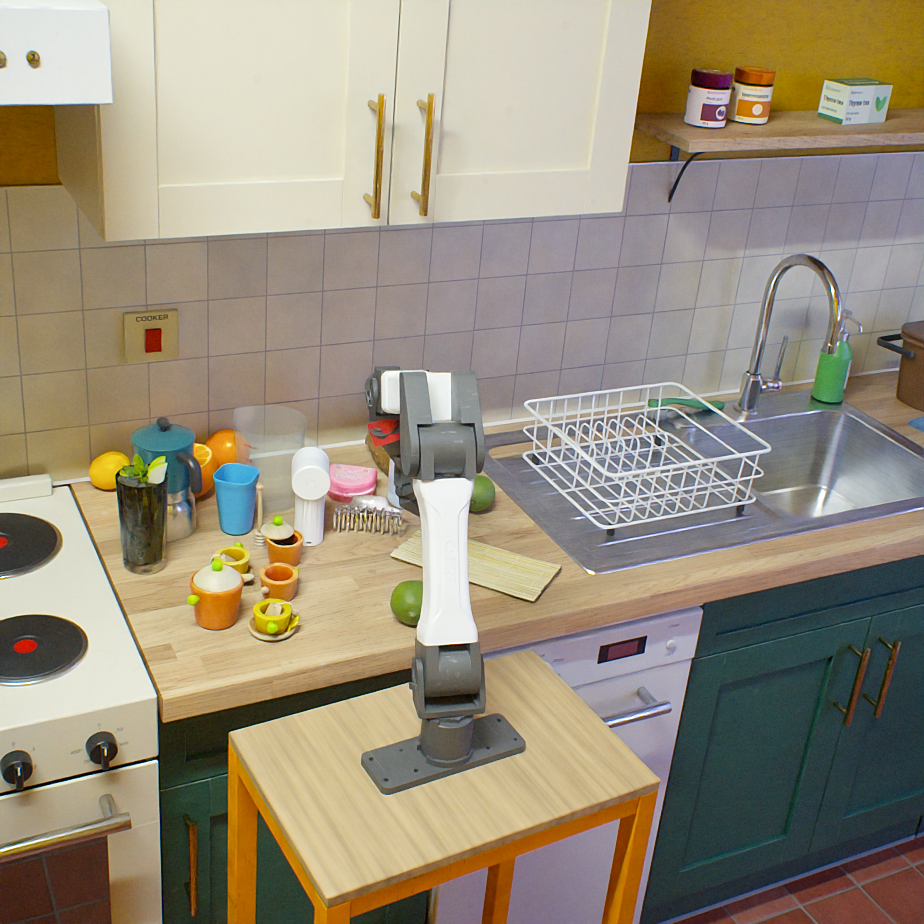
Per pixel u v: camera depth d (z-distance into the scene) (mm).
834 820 2536
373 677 1825
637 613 1953
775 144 2206
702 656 2137
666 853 2332
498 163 1853
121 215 1635
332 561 1956
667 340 2548
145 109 1590
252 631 1756
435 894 2086
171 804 1763
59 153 1852
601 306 2437
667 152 2359
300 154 1714
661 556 2044
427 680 1478
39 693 1614
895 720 2489
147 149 1613
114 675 1659
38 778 1604
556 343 2428
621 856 1594
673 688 2115
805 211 2560
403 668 1788
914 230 2719
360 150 1741
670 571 2012
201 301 2071
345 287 2176
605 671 2015
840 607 2239
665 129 2184
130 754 1651
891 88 2375
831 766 2449
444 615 1484
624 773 1547
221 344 2120
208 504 2082
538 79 1822
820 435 2662
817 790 2461
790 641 2219
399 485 1834
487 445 2359
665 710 2034
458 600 1488
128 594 1831
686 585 1979
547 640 1941
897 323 2823
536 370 2435
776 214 2529
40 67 1383
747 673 2205
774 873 2645
